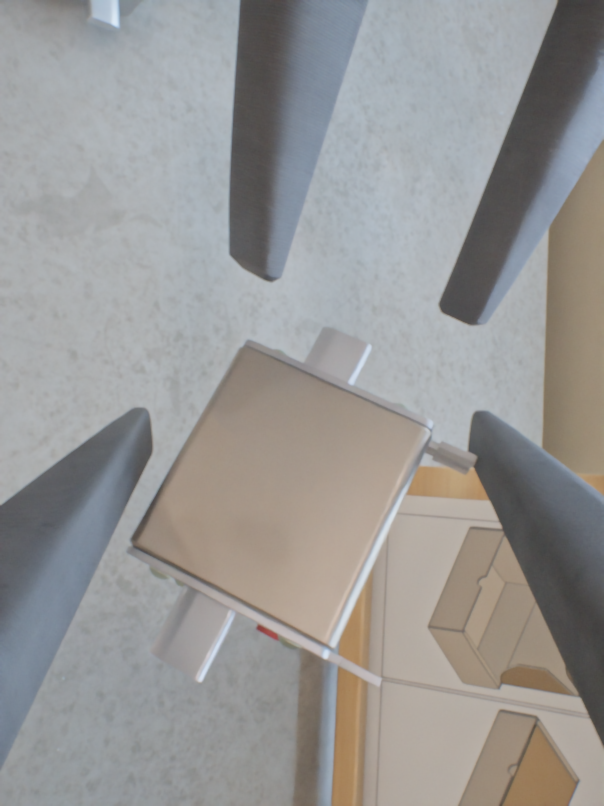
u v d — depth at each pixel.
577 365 0.592
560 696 0.300
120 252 0.279
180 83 0.299
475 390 0.431
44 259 0.259
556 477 0.119
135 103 0.285
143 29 0.288
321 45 0.096
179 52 0.299
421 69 0.404
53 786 0.257
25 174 0.255
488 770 0.308
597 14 0.128
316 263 0.347
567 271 0.608
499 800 0.305
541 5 0.490
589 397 0.581
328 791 0.344
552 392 0.608
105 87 0.276
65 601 0.100
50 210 0.261
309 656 0.338
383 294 0.379
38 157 0.258
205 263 0.305
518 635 0.308
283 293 0.333
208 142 0.307
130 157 0.283
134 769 0.278
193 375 0.299
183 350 0.296
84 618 0.266
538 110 0.136
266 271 0.108
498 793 0.306
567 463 0.591
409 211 0.394
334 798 0.320
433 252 0.407
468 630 0.317
